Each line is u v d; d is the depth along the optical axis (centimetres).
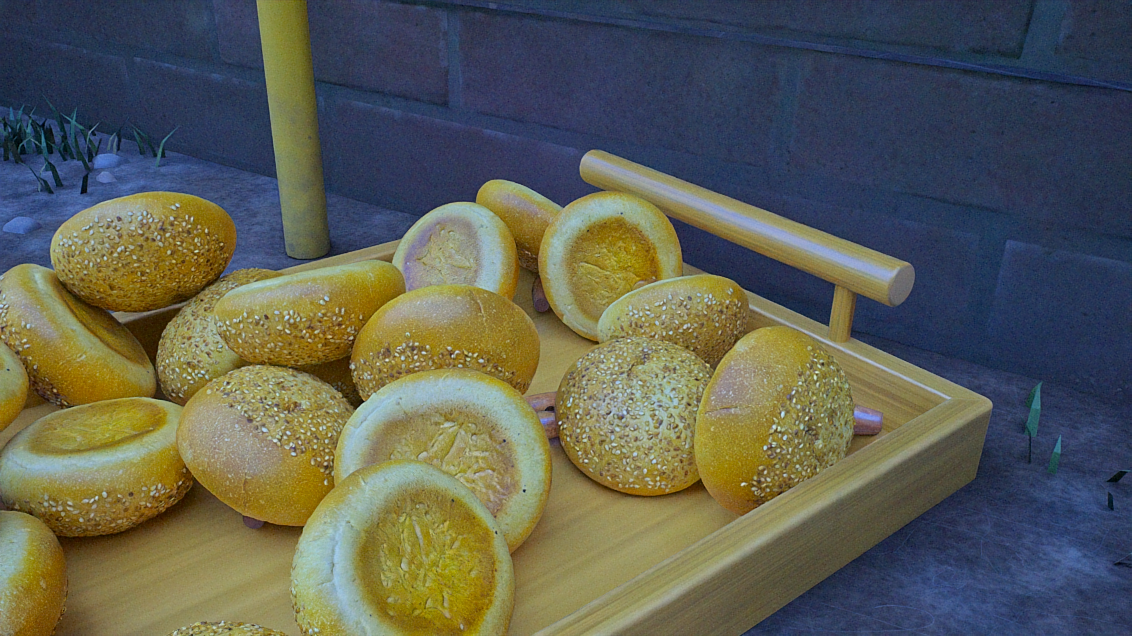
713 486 35.2
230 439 34.3
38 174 75.6
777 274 55.5
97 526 34.3
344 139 70.0
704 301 43.1
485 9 60.1
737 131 53.6
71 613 32.9
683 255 58.8
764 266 56.2
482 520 31.9
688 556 31.5
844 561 36.7
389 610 27.9
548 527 37.3
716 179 55.3
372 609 27.5
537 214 50.9
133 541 36.2
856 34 48.3
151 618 32.7
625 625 28.9
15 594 27.4
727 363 35.0
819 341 45.3
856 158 50.6
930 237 50.0
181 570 34.9
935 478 39.3
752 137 53.2
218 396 35.5
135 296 41.1
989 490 41.3
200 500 38.4
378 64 66.0
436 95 64.3
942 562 37.2
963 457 40.3
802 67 50.3
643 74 55.4
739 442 34.1
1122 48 42.5
